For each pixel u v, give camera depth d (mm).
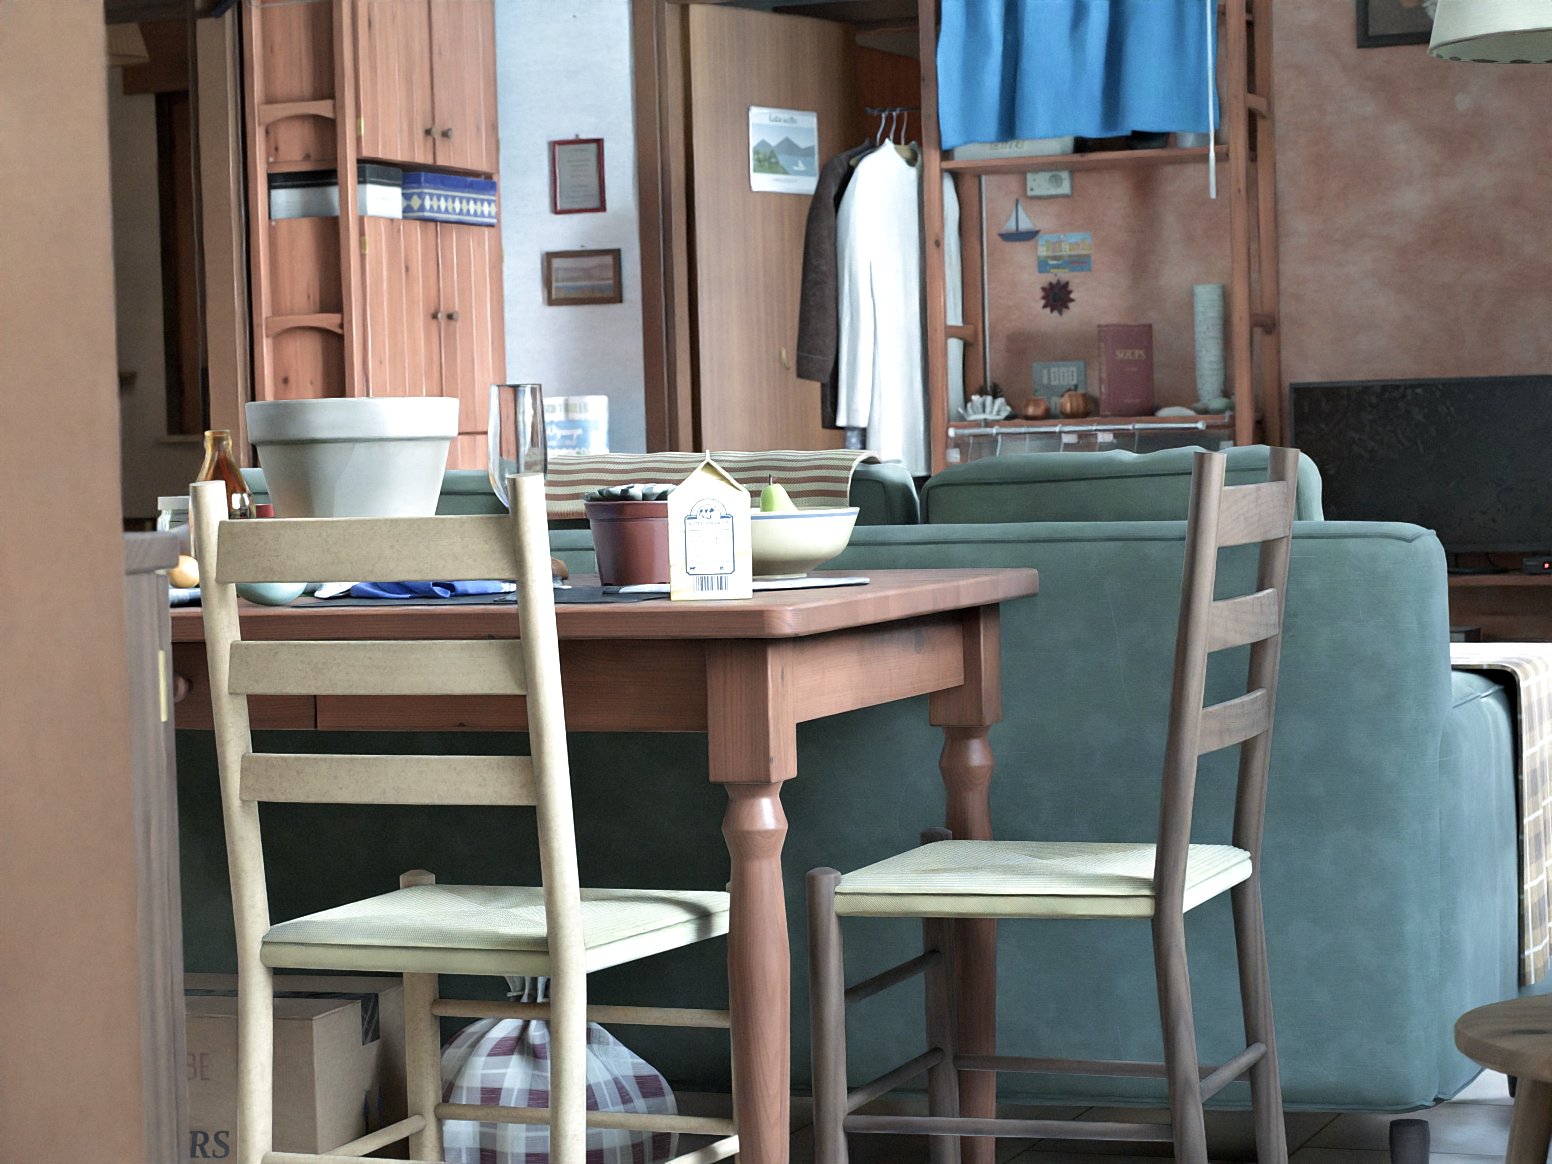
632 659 3582
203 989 4421
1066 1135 3685
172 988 2315
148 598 2289
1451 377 9011
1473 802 4238
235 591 3453
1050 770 4269
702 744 4428
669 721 3570
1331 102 9334
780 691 3529
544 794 3331
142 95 14628
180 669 3772
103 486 1794
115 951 1799
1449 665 4206
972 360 9675
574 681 3606
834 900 3741
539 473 3304
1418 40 9221
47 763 1745
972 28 9288
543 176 10158
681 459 4657
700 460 4640
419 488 4227
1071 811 4263
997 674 4156
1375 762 4128
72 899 1764
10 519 1718
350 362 9341
